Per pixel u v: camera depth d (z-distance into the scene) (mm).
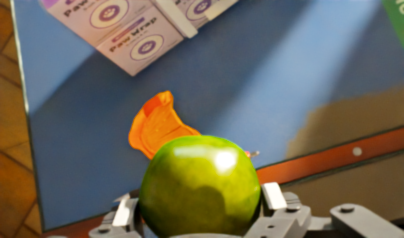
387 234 193
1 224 1678
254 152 546
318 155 535
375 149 521
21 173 1700
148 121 590
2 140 1747
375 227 200
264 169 546
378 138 523
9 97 1777
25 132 1730
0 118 1768
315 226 221
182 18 565
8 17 1852
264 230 195
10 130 1747
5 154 1732
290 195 260
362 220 208
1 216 1685
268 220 203
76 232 587
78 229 587
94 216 586
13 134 1740
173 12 550
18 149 1723
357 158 524
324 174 530
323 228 218
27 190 1680
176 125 581
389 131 523
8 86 1788
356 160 524
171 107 581
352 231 203
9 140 1739
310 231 219
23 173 1698
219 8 585
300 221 213
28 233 1646
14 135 1739
